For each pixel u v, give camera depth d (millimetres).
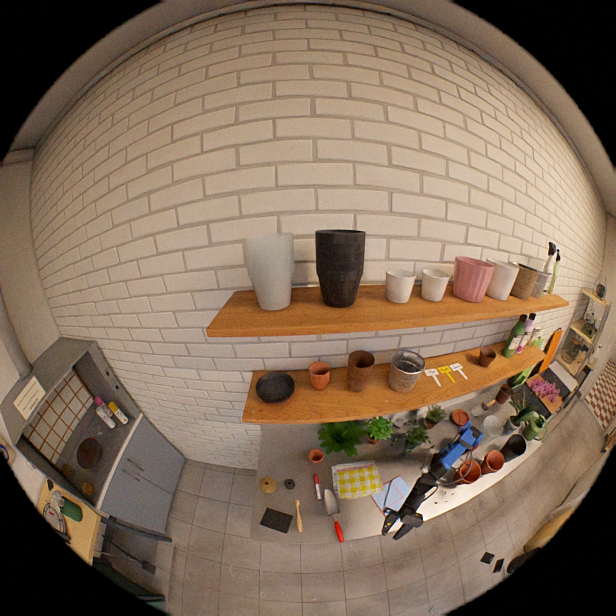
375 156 451
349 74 317
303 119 401
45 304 561
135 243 530
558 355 975
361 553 642
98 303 625
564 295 680
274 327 410
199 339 716
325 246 411
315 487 675
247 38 213
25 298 363
